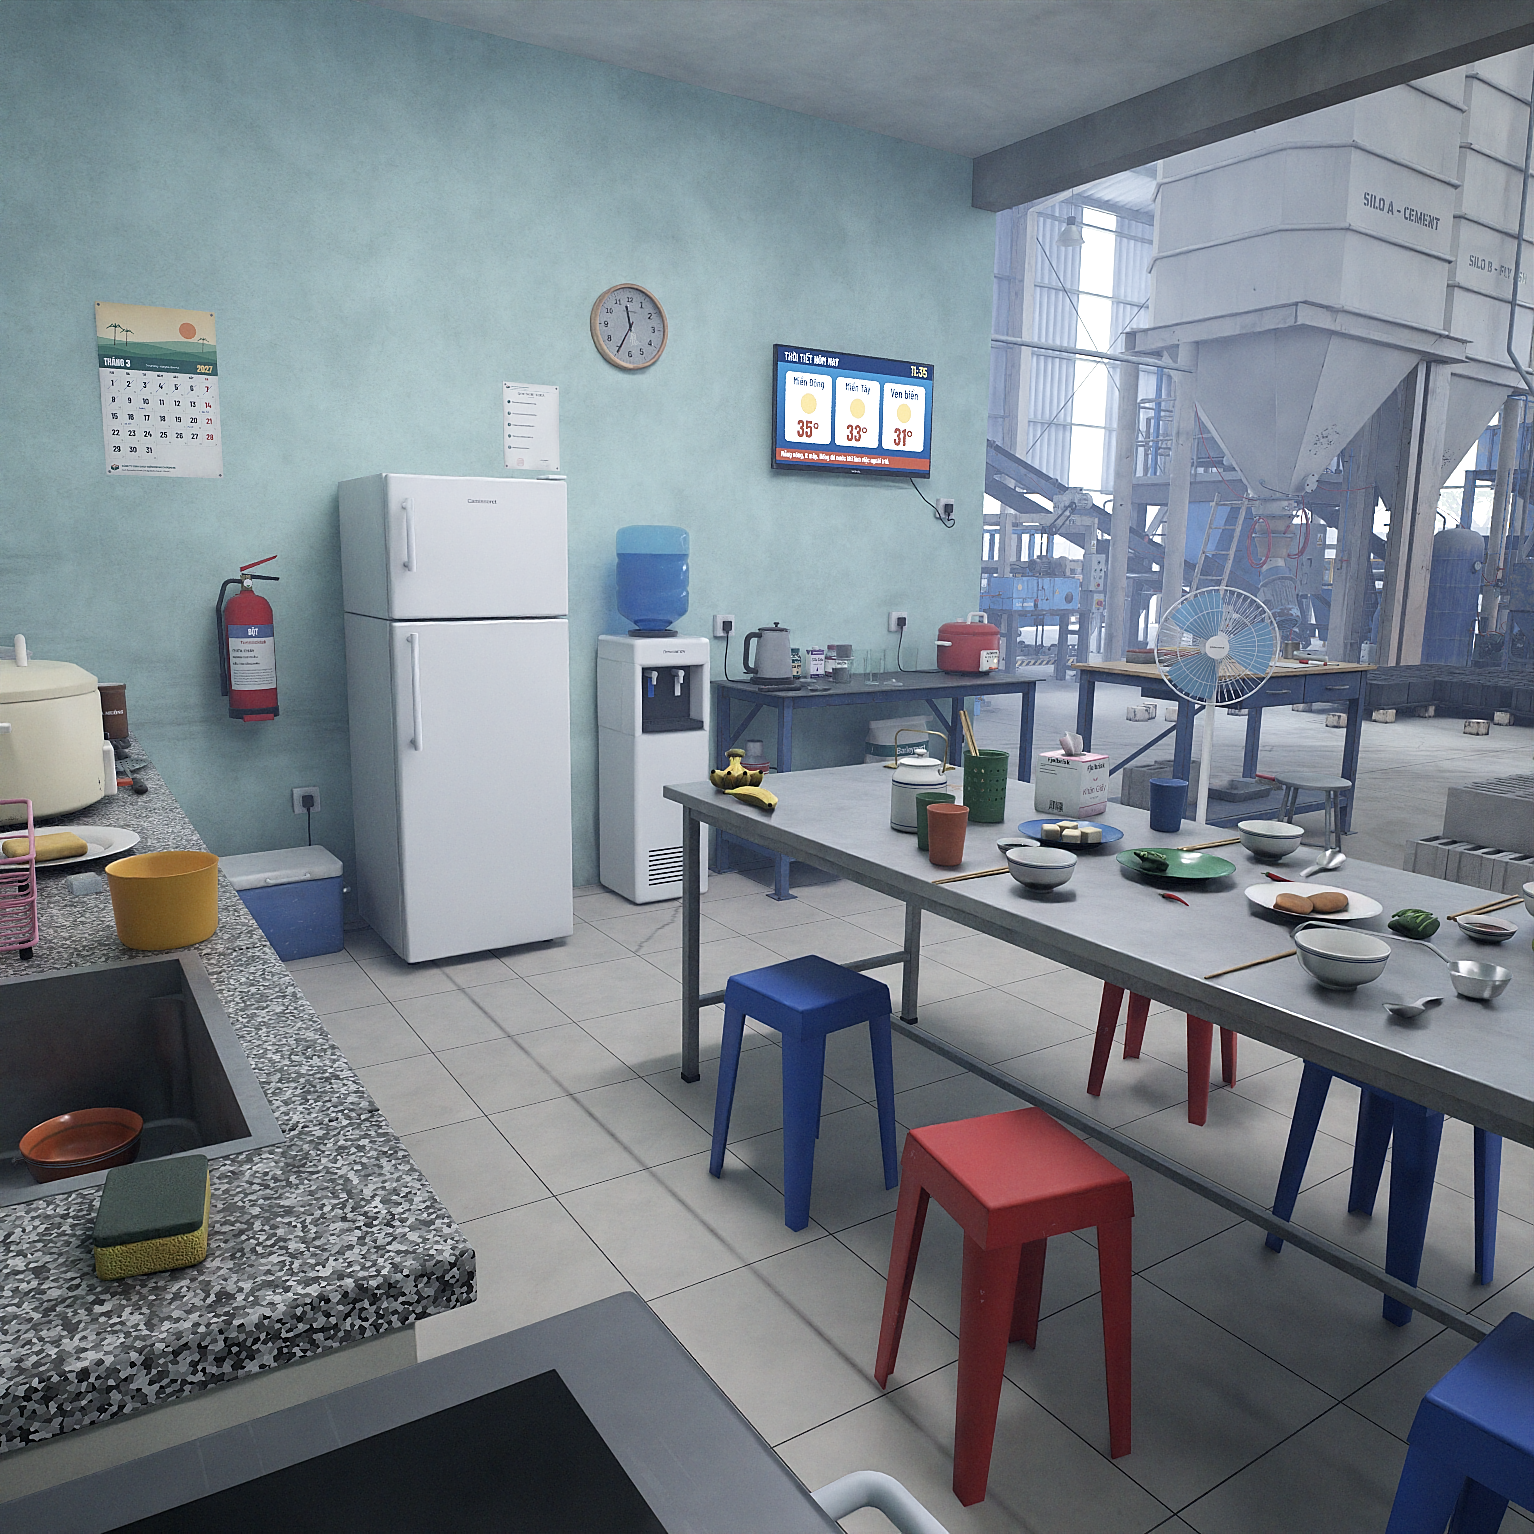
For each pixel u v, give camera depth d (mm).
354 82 3612
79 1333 671
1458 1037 1329
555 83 3954
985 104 4363
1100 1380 1815
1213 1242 2193
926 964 3704
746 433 4589
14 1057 1227
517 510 3470
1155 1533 1519
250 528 3670
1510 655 13916
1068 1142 1688
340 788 3959
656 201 4225
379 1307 735
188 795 3699
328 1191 833
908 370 4876
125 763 2438
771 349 4587
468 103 3811
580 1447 515
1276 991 1472
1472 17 3243
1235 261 11425
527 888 3689
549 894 3735
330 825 3961
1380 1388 1793
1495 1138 2013
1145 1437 1693
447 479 3342
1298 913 1757
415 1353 766
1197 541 14601
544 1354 576
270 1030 1113
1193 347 11810
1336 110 10699
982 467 5279
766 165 4442
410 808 3442
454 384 3943
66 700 1900
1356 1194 2291
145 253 3385
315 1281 729
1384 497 14537
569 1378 559
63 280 3285
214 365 3534
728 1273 2086
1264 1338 1915
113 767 2030
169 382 3475
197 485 3567
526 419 4096
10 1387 625
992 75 4093
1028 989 3498
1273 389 11731
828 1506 490
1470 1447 1131
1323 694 5275
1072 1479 1613
